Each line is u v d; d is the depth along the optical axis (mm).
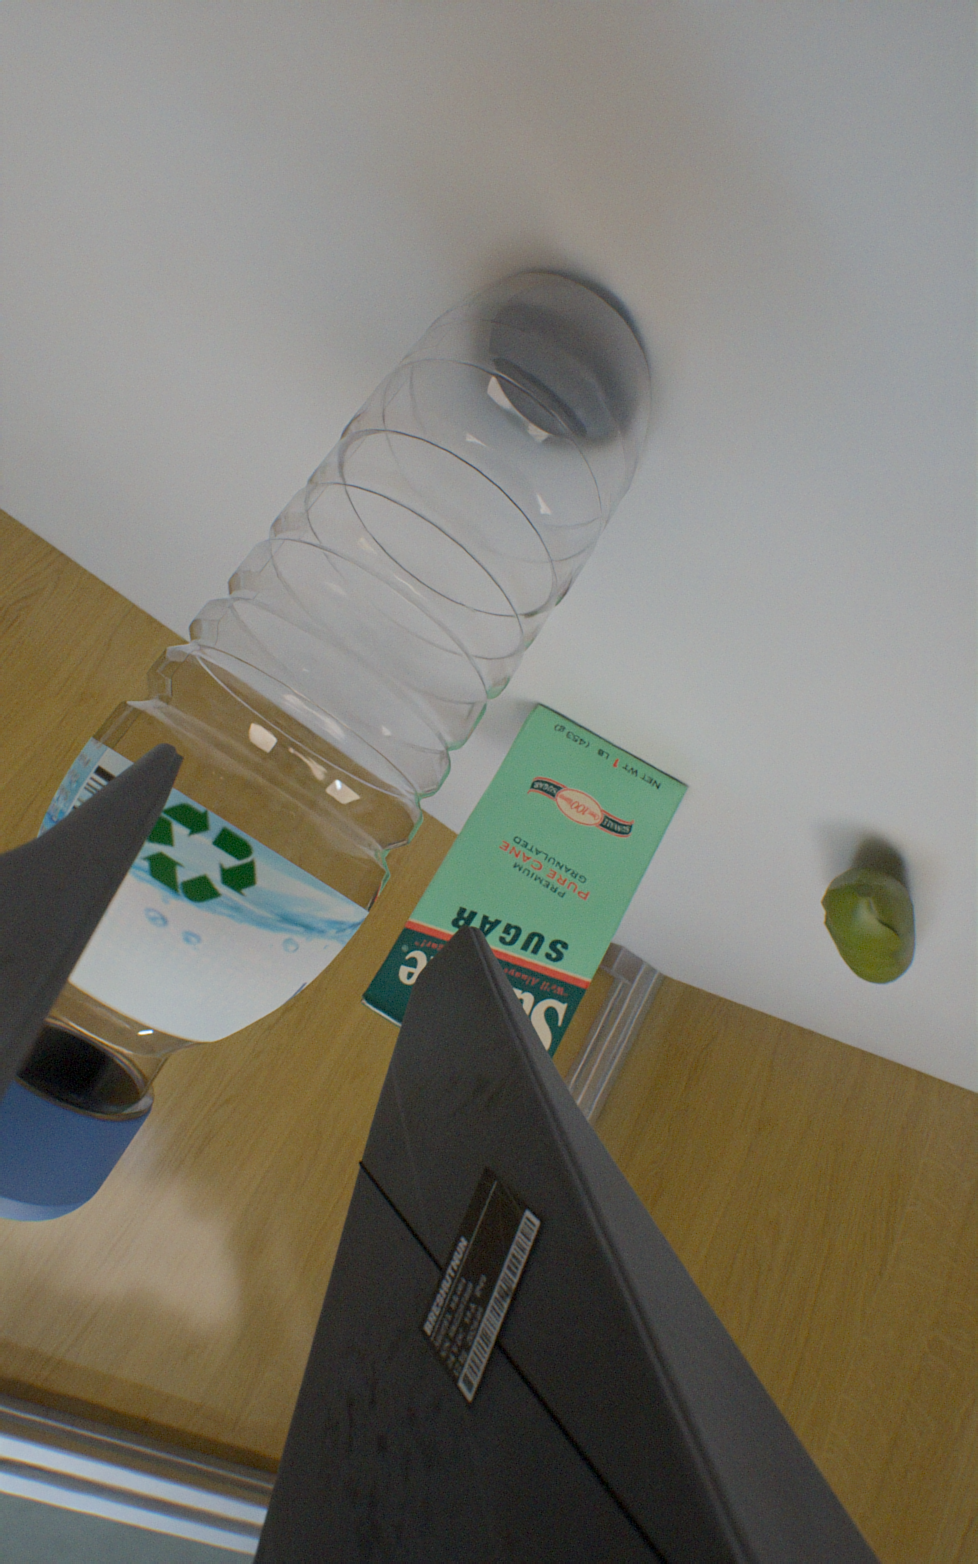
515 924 315
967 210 104
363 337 196
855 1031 590
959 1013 411
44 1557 1342
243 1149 701
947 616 170
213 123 163
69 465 431
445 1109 76
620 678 285
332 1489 62
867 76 98
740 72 105
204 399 273
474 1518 52
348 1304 72
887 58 95
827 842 311
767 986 624
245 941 105
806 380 139
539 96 122
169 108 166
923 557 160
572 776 336
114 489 424
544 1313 56
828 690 219
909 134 101
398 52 128
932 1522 432
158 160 181
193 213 191
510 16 114
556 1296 56
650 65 110
